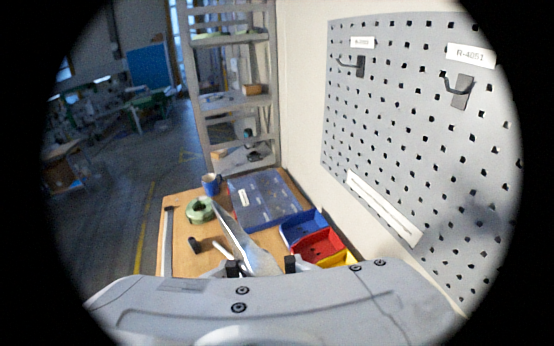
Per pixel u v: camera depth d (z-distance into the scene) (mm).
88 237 1563
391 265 104
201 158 2956
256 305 83
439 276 283
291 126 880
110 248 1494
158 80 6145
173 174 2604
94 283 1151
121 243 1564
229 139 3500
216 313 76
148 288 90
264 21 852
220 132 3808
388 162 380
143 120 5123
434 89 242
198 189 981
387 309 70
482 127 186
